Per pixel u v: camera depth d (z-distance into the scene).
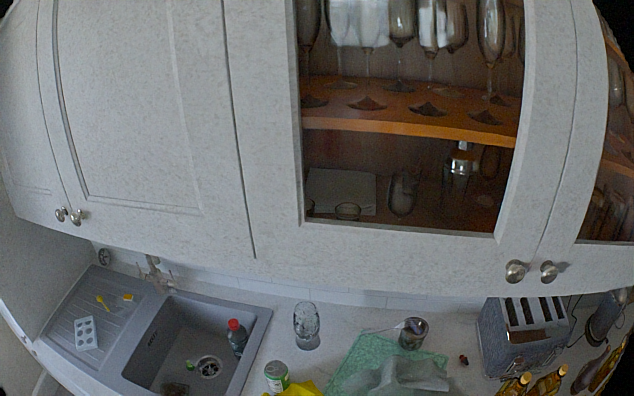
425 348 0.952
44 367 1.321
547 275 0.459
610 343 0.666
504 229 0.472
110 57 0.472
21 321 0.844
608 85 0.283
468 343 0.938
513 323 0.797
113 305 1.128
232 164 0.526
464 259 0.521
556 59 0.309
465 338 0.957
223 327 1.210
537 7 0.278
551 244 0.460
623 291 0.636
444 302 1.036
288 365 0.945
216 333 1.244
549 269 0.457
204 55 0.436
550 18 0.278
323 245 0.571
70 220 0.739
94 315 1.073
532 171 0.409
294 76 0.433
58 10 0.424
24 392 1.068
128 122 0.538
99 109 0.537
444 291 0.573
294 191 0.526
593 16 0.218
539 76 0.334
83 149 0.601
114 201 0.651
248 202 0.558
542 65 0.324
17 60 0.509
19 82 0.546
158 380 1.048
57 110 0.552
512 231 0.470
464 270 0.533
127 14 0.423
